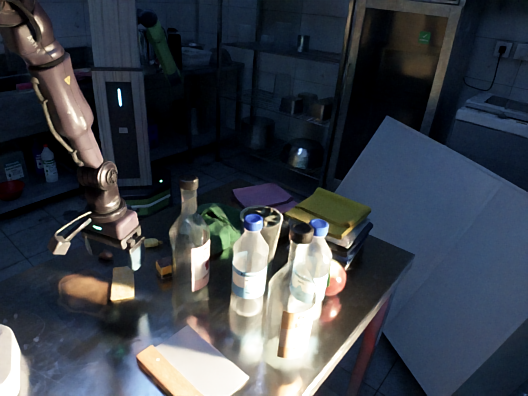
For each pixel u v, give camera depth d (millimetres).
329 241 861
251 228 626
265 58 3281
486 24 2147
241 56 3447
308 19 2895
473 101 1906
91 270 797
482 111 1865
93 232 675
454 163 1509
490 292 1221
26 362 589
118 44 1901
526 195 1216
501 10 2078
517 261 1177
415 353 1384
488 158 1847
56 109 508
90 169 604
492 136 1802
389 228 1689
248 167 3311
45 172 2512
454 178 1487
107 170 611
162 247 884
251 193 1125
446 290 1363
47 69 465
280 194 1128
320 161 2911
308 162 2869
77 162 585
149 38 2076
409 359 1397
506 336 1130
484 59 2217
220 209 963
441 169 1554
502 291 1188
